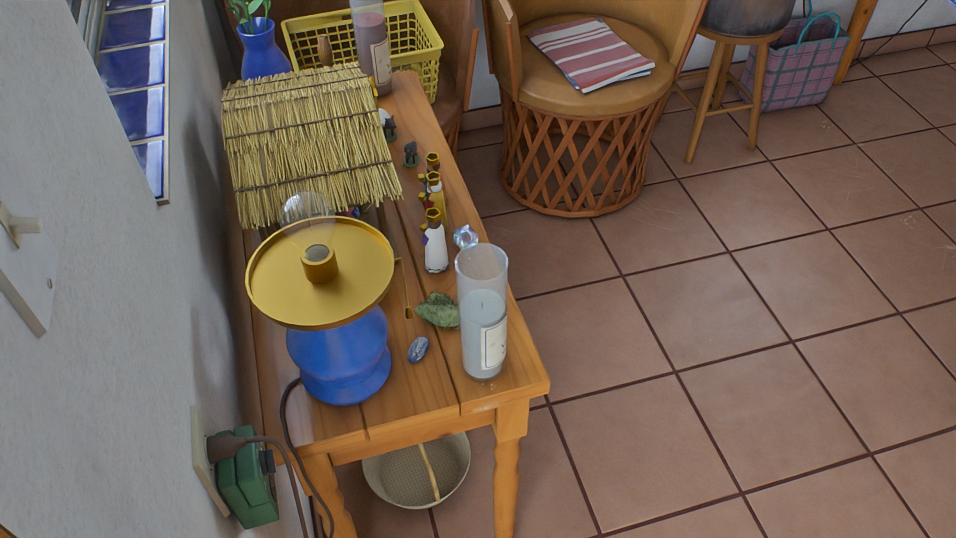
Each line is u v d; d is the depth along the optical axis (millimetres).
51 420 388
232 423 883
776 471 1616
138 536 477
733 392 1760
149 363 595
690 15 1859
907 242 2109
